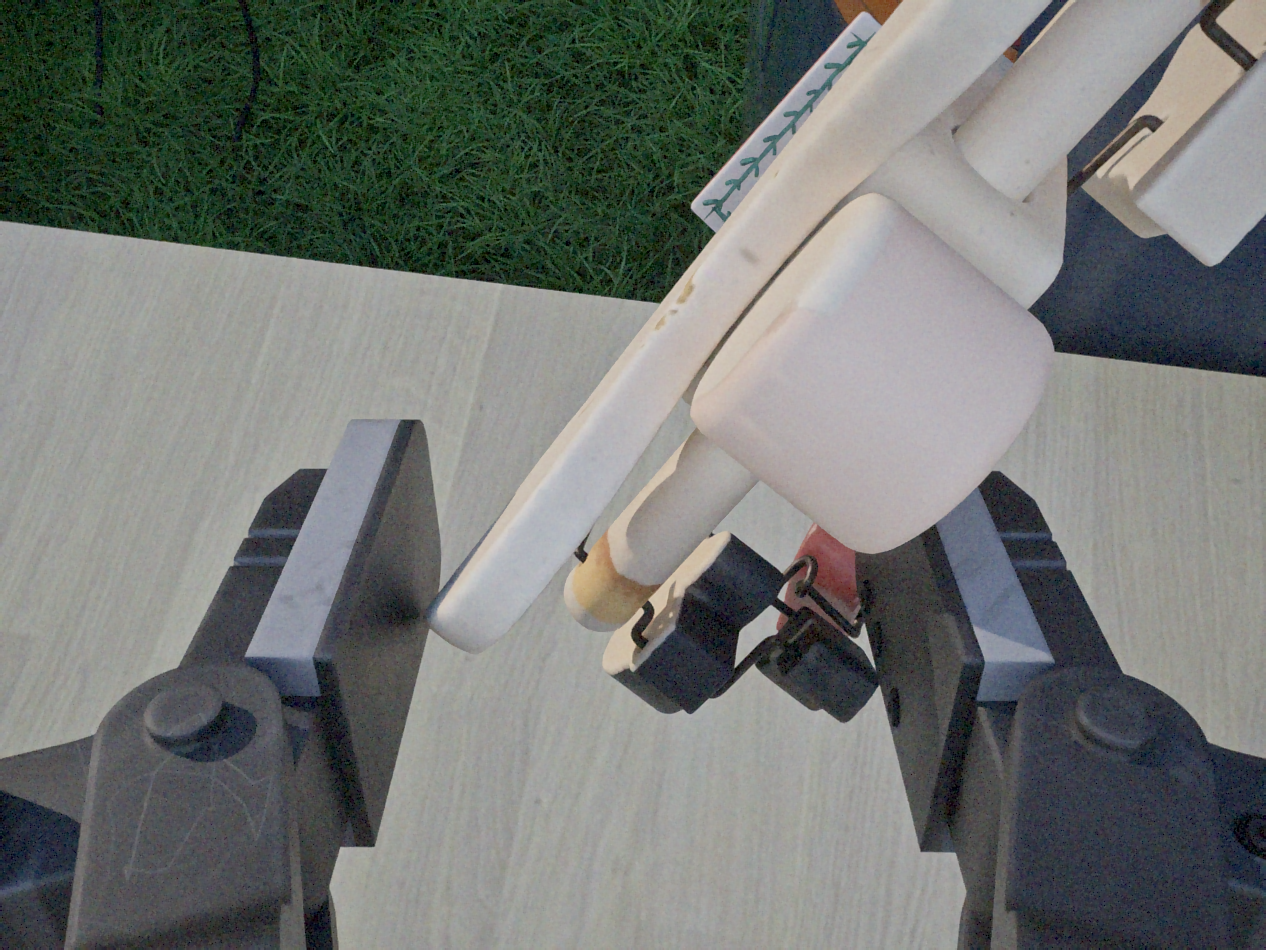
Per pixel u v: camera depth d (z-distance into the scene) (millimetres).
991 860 78
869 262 75
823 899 418
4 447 513
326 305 534
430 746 448
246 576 94
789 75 740
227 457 505
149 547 490
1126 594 457
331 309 533
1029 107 92
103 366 528
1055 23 92
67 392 523
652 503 115
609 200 1562
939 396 75
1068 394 494
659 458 493
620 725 447
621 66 1630
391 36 1683
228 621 89
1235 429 483
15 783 76
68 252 555
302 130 1632
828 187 85
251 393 517
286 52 1645
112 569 486
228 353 527
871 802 430
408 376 516
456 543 482
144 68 1652
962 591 86
